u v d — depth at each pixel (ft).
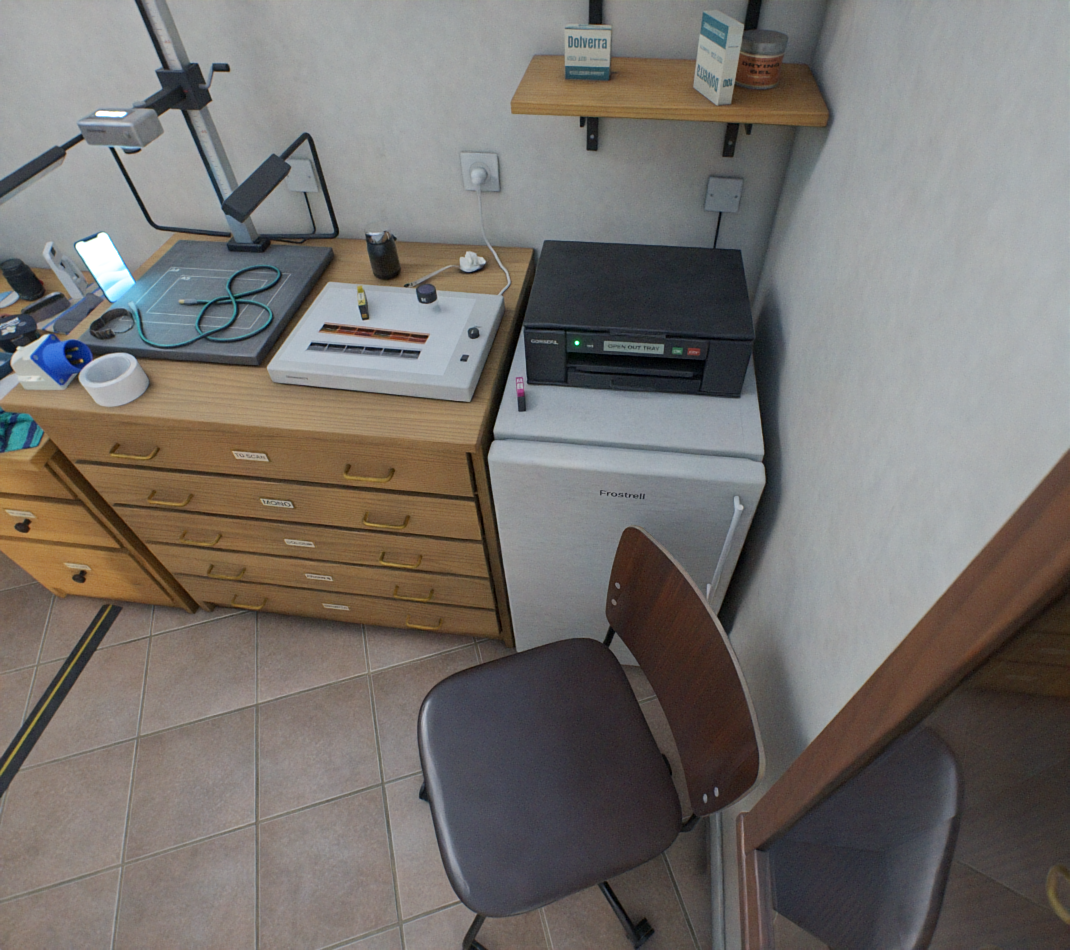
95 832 4.855
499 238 5.064
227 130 4.656
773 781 3.411
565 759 3.693
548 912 4.509
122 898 4.565
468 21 3.954
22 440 4.297
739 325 3.735
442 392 3.817
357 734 5.362
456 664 5.783
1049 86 1.549
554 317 3.796
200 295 4.494
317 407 3.850
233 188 4.546
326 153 4.701
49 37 4.309
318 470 4.102
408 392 3.862
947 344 1.956
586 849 3.357
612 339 3.772
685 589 3.176
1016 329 1.606
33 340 4.928
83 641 5.901
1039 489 0.741
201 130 4.221
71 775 5.134
